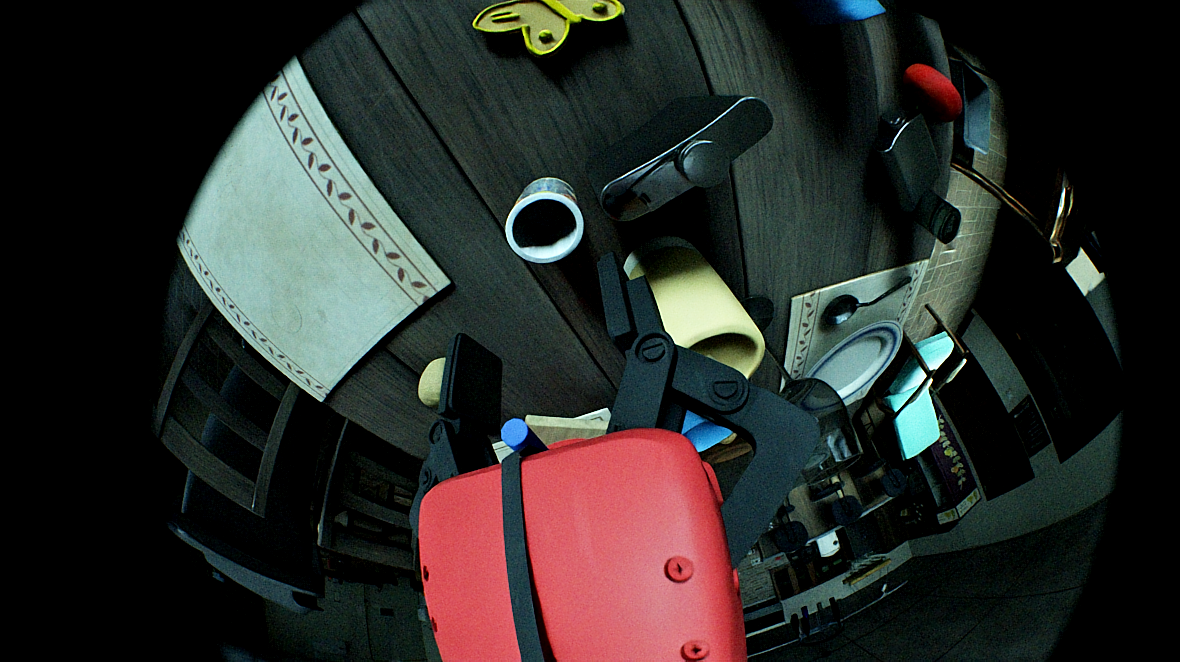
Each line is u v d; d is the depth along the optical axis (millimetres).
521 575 54
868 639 1965
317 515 1072
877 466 2419
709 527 53
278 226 71
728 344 179
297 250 101
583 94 112
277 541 386
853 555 3987
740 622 54
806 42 65
